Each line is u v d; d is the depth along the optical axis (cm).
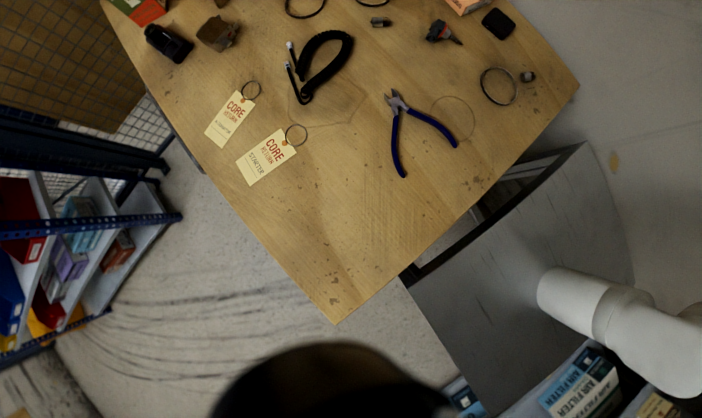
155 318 133.8
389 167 36.5
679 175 24.6
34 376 106.5
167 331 133.6
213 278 131.0
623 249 38.0
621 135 34.4
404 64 36.0
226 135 37.3
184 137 37.8
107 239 85.6
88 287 121.5
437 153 36.2
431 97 36.0
